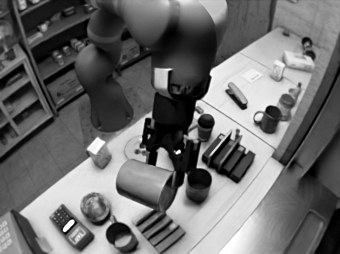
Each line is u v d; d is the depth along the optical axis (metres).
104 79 0.964
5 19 1.531
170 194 0.428
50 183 1.772
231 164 0.801
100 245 0.658
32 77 1.763
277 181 0.787
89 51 0.872
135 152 0.886
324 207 0.690
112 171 0.841
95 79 0.919
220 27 0.334
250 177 0.807
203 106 1.043
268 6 1.706
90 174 0.832
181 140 0.394
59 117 2.270
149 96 2.415
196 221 0.712
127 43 2.551
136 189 0.403
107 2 0.488
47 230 0.677
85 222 0.709
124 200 0.766
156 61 0.360
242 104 1.010
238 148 0.844
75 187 0.796
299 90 1.079
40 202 0.748
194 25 0.306
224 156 0.776
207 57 0.348
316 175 0.811
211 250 0.644
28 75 1.721
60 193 0.777
